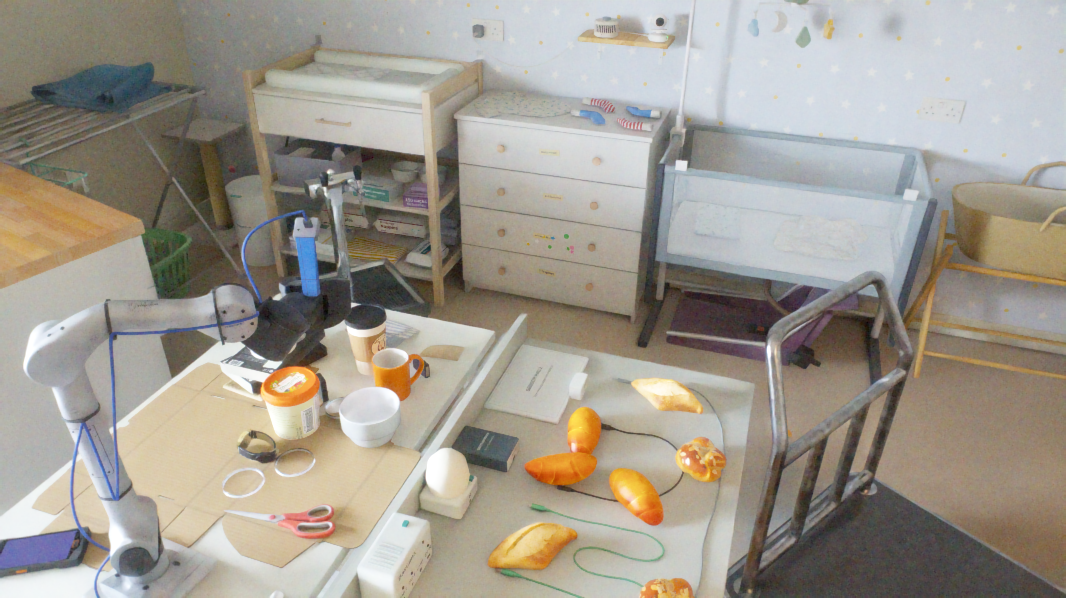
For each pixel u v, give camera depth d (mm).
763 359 3099
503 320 3358
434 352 1842
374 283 3046
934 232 3130
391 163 3702
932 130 2949
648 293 3045
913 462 2616
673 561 1322
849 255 2724
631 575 1296
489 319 3364
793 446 1640
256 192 3564
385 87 3061
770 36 2975
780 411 1567
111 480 1126
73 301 1941
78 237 1937
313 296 1262
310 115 3171
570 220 3179
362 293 2967
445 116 3145
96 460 1100
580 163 3042
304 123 3200
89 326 1002
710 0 2983
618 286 3257
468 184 3255
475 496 1447
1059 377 2876
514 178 3170
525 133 3057
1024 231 2631
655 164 3124
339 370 1785
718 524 1395
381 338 1732
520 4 3230
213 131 3774
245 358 1709
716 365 3088
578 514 1412
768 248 2809
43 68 3172
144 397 2199
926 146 2983
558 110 3149
